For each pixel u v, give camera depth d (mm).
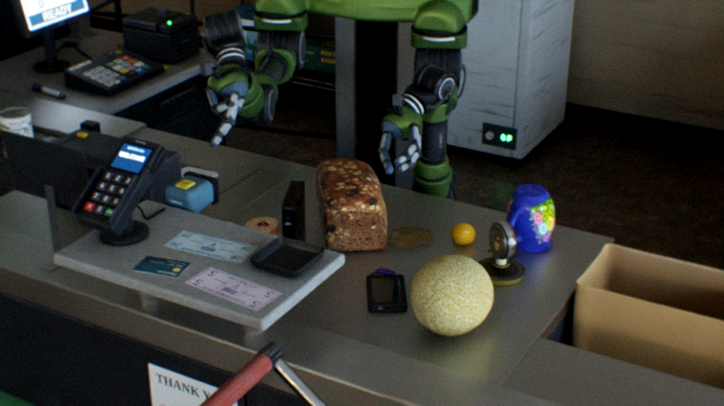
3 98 3076
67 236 2342
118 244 1954
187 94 3340
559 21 4841
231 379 1567
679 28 4832
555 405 1733
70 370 2165
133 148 1977
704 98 4890
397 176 3147
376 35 2995
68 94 3138
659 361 2041
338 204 2225
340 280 2166
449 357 1919
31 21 3170
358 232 2241
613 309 2050
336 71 3085
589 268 2133
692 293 2161
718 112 4882
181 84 3333
